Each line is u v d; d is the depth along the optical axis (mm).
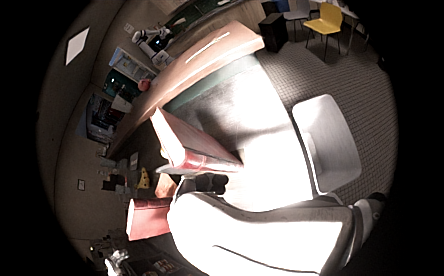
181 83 338
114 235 1215
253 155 319
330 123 502
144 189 577
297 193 217
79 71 1087
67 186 974
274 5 1187
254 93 383
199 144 197
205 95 524
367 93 470
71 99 1249
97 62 1771
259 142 321
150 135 722
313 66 1020
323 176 606
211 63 286
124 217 2278
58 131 887
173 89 355
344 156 382
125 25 1318
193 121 507
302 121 706
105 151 1154
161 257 1101
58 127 863
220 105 451
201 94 544
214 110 459
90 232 964
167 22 1684
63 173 973
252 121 355
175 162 138
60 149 1039
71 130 1503
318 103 510
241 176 316
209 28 1658
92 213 1382
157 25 1682
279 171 264
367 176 364
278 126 304
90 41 816
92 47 1058
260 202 261
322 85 914
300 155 245
